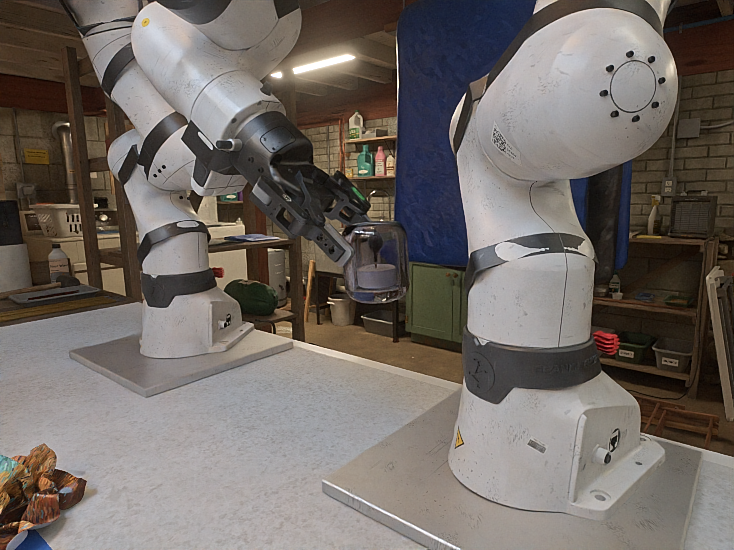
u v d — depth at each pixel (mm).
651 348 3030
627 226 1472
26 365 821
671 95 307
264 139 456
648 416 2425
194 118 480
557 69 304
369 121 4404
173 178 748
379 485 447
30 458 445
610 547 366
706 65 2766
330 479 458
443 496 430
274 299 2517
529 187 438
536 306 394
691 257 2947
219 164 491
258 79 537
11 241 1832
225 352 830
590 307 415
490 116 382
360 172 4359
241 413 630
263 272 2962
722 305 2415
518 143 353
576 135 310
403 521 399
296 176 464
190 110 479
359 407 643
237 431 582
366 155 4319
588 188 1354
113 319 1119
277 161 464
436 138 1611
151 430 588
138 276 1901
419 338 3808
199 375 744
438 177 1624
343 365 800
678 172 2927
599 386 433
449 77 1547
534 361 398
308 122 4803
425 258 1689
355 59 3867
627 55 291
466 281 453
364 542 395
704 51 2762
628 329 3237
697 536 396
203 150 486
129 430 588
